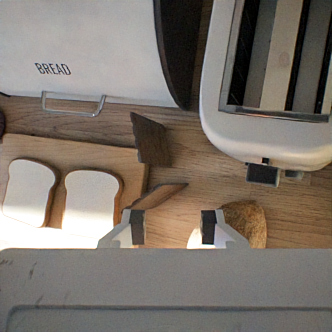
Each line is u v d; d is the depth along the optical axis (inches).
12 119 27.05
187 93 21.46
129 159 22.53
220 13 14.09
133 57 18.33
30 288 6.47
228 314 6.06
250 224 17.74
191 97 22.19
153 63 18.21
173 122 22.53
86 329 5.84
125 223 8.63
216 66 14.05
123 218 8.80
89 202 22.82
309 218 19.54
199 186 21.77
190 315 6.05
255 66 16.25
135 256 7.14
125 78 19.77
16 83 23.64
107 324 5.91
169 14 17.23
